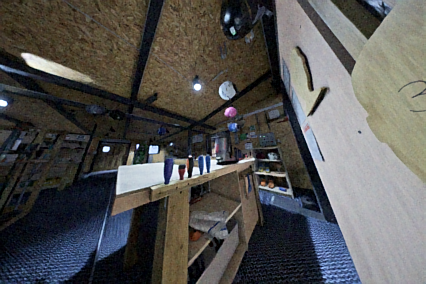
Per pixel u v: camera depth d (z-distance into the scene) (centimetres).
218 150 67.2
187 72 142.6
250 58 139.6
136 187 24.6
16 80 114.4
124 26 89.5
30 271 58.6
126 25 89.1
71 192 187.8
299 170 170.0
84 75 122.0
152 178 33.5
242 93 198.5
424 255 12.7
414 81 8.0
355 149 19.4
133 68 124.5
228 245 53.9
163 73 137.6
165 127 353.4
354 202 26.0
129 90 153.6
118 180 32.0
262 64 152.2
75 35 89.3
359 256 33.9
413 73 7.9
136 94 153.8
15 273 57.8
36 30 82.7
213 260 43.2
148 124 313.1
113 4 77.5
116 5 78.2
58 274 56.7
